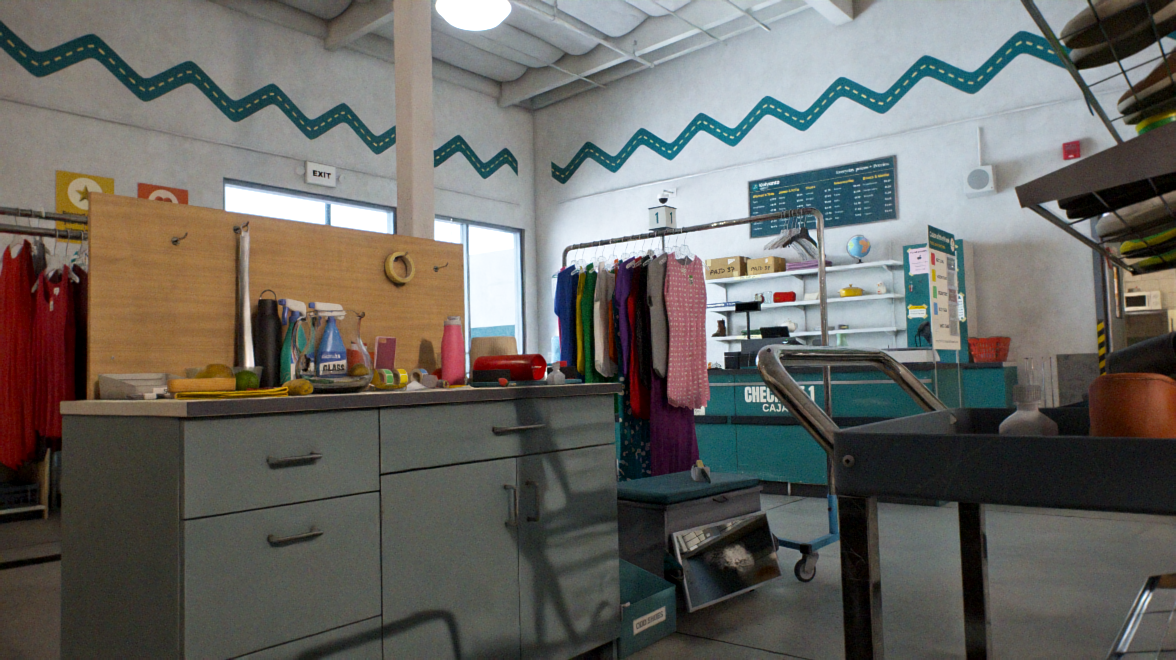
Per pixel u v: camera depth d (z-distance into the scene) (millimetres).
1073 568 3563
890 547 4077
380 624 1846
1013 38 7146
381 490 1869
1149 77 1657
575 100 10263
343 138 8451
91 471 1796
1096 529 4374
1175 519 4586
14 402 3172
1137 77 6571
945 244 5586
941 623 2855
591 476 2449
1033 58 7045
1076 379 6780
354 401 1795
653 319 4036
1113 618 2857
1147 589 1846
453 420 2046
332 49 8338
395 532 1891
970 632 967
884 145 7827
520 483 2216
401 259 2701
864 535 662
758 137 8663
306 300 2423
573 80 9566
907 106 7701
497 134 10194
